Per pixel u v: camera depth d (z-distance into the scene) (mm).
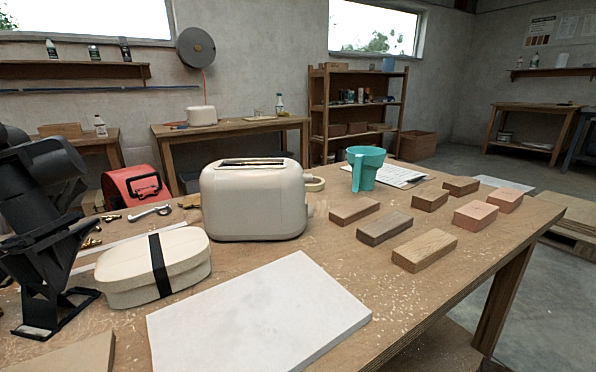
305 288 447
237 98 2835
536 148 3996
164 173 2557
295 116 2849
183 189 2577
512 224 668
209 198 570
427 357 980
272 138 3221
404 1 3684
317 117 3453
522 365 1154
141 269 426
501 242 594
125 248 483
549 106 3659
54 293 383
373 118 4030
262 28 2748
